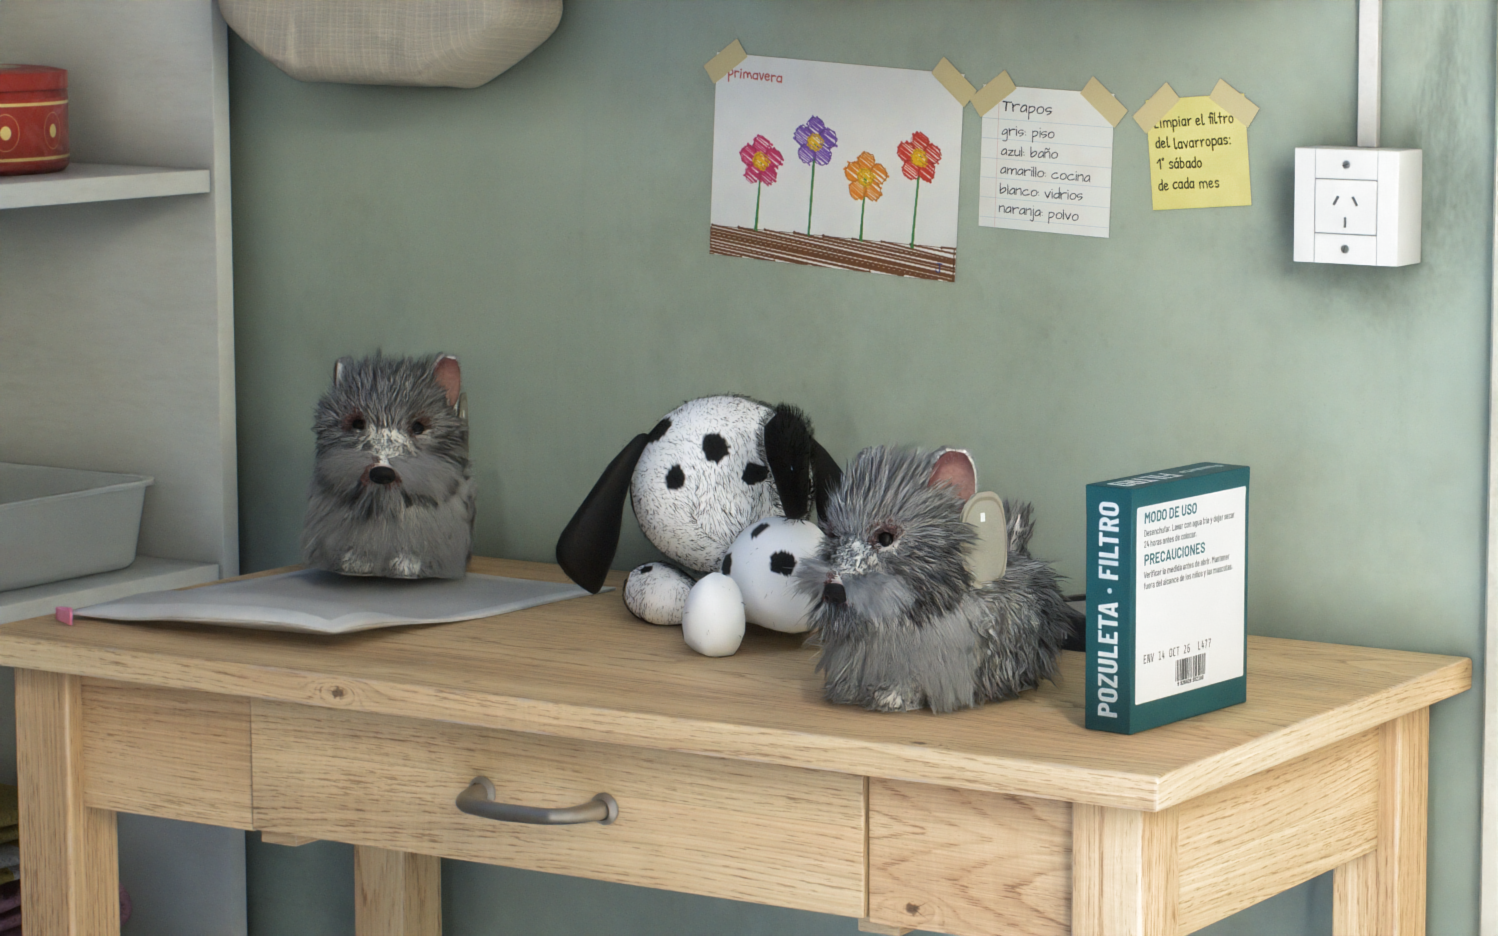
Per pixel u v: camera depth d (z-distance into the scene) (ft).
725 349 9.722
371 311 10.230
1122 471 9.232
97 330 10.480
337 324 10.288
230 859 10.470
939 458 8.169
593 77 9.817
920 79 9.369
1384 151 8.688
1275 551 9.066
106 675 8.818
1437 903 8.971
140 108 10.324
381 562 9.502
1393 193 8.688
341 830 8.689
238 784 8.828
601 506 8.979
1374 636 8.971
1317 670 8.658
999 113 9.278
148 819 10.590
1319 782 8.466
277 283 10.368
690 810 8.236
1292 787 8.355
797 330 9.616
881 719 8.088
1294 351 8.985
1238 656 8.256
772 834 8.145
